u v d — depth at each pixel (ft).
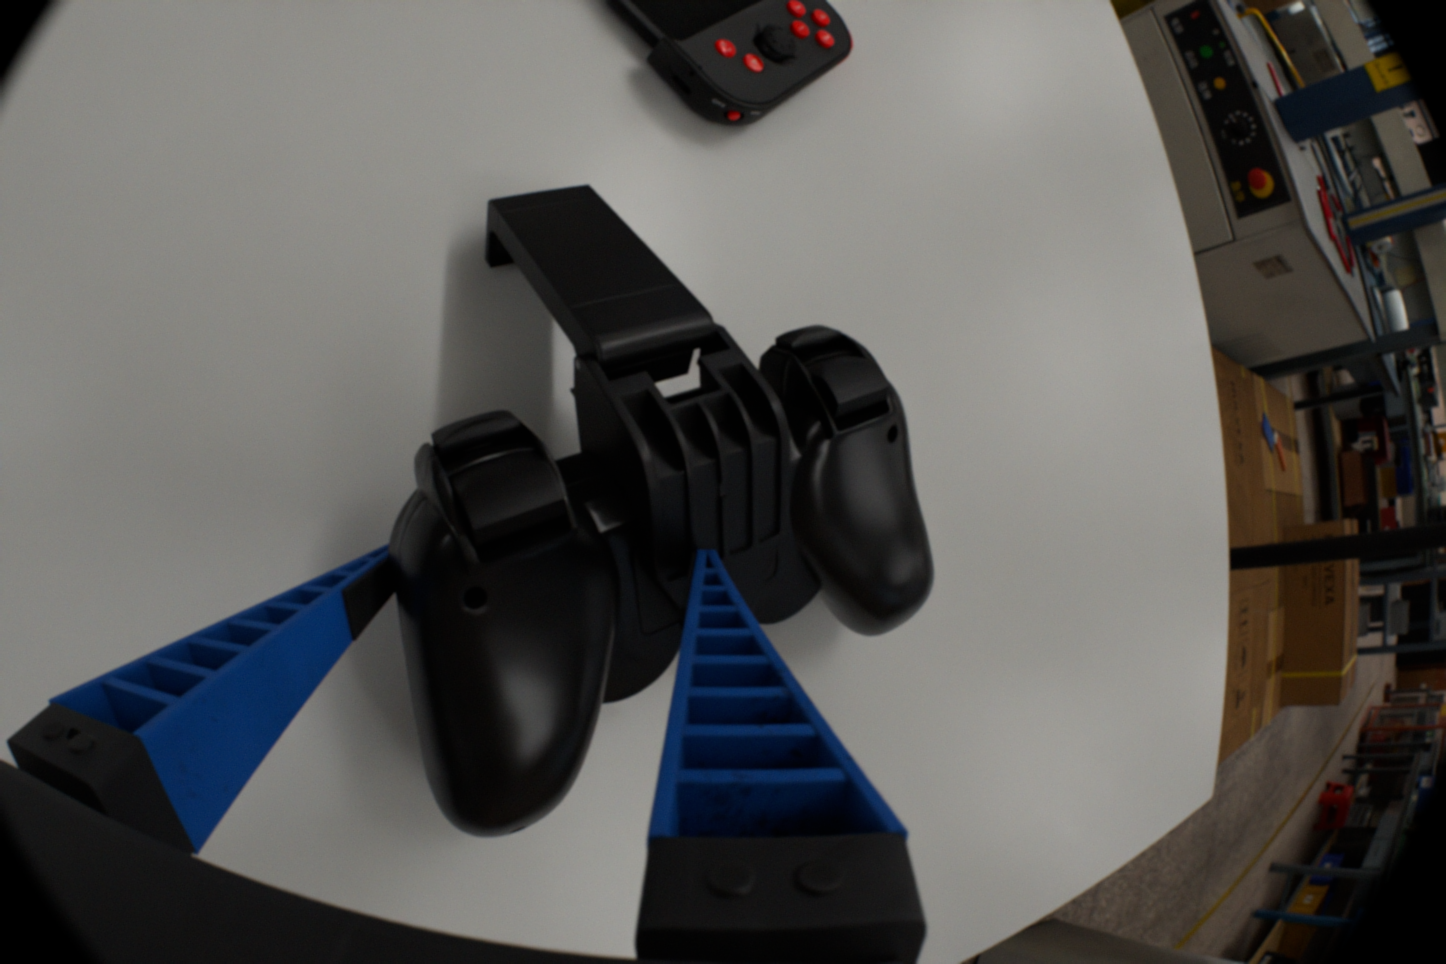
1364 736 12.890
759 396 0.528
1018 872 0.911
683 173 0.776
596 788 0.632
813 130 0.888
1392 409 7.737
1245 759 6.896
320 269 0.571
